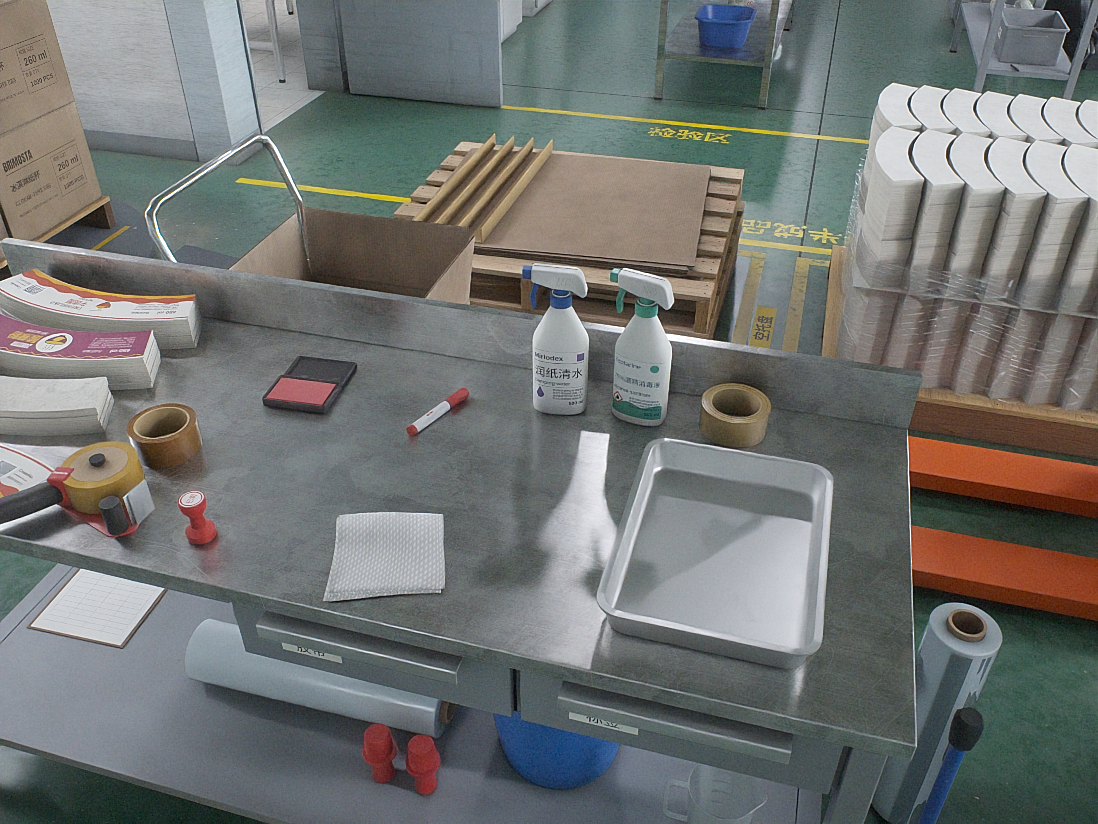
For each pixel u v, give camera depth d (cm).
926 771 169.9
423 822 161.5
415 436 150.0
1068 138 273.3
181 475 142.3
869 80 557.1
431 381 162.4
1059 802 186.0
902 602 121.9
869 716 108.0
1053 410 270.7
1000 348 268.8
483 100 515.4
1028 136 275.8
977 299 260.9
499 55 499.3
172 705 180.6
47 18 330.6
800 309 341.1
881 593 123.1
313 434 150.4
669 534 131.6
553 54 599.4
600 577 125.5
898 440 149.2
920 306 267.1
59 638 193.7
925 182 249.8
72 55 440.8
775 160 456.0
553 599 122.3
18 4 317.9
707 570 126.1
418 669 120.1
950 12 660.1
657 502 137.0
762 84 507.7
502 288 328.4
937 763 168.4
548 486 140.3
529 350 163.2
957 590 225.4
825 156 460.3
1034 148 267.0
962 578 223.1
